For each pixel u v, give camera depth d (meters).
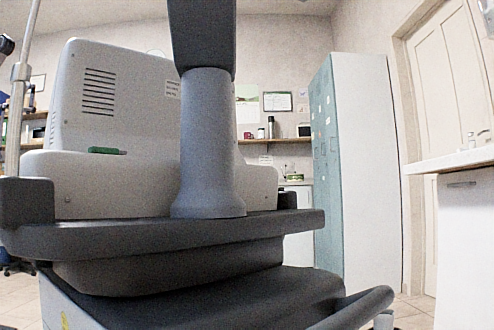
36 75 3.639
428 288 2.087
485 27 1.166
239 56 3.772
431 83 2.072
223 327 0.286
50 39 3.715
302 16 3.864
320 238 2.892
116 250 0.296
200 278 0.391
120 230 0.302
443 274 1.109
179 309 0.315
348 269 2.280
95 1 3.234
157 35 3.765
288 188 3.149
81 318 0.315
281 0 3.550
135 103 0.501
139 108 0.506
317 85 2.849
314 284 0.404
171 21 0.379
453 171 1.099
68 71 0.426
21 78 0.282
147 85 0.519
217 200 0.398
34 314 1.782
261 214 0.451
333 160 2.477
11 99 0.280
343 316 0.277
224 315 0.300
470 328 0.891
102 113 0.461
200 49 0.411
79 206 0.367
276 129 3.695
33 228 0.257
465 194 0.999
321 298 0.393
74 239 0.268
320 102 2.781
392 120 2.413
